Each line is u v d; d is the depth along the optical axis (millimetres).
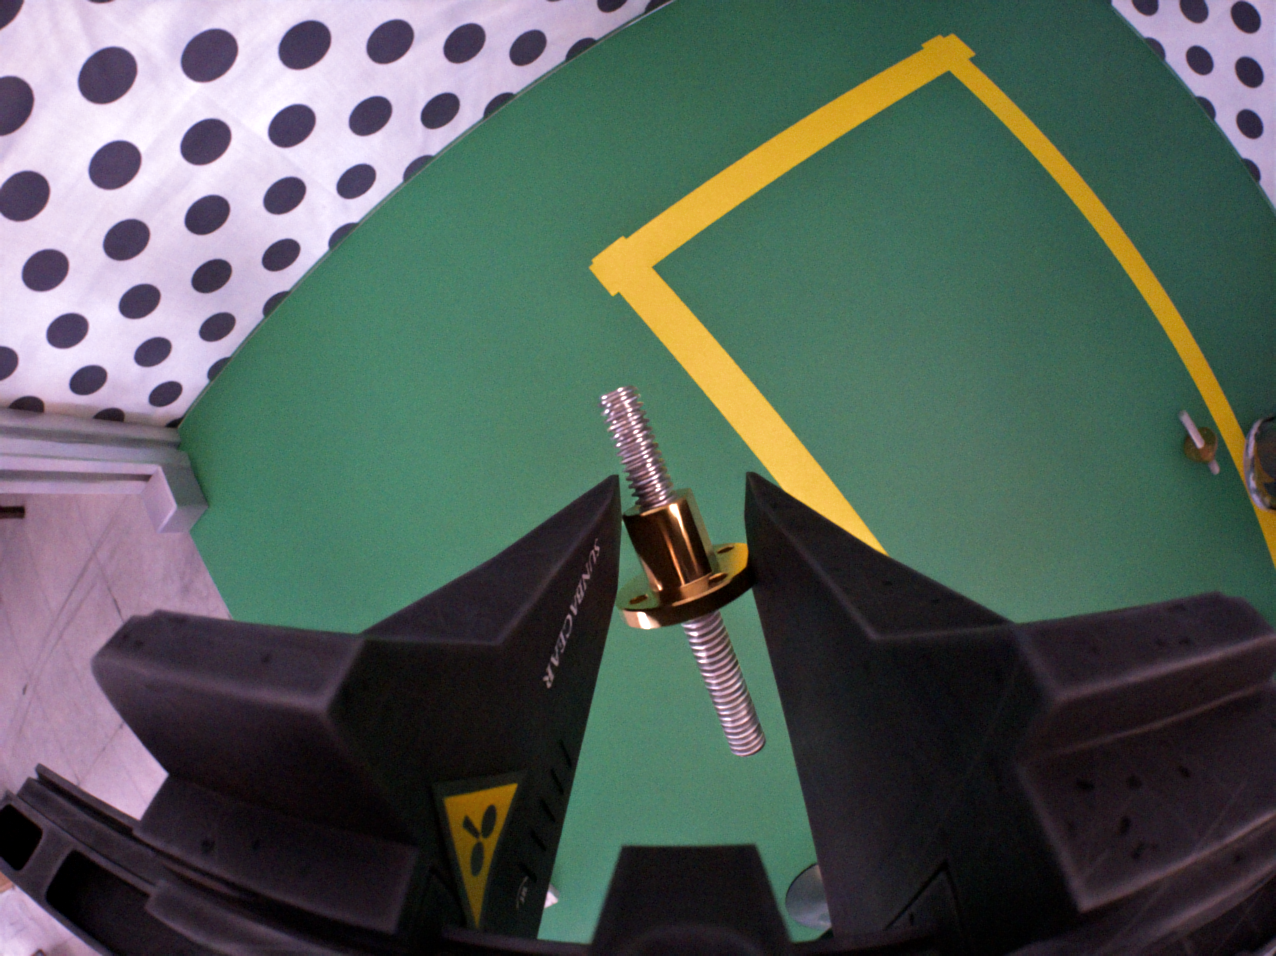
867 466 313
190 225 242
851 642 55
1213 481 283
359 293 350
